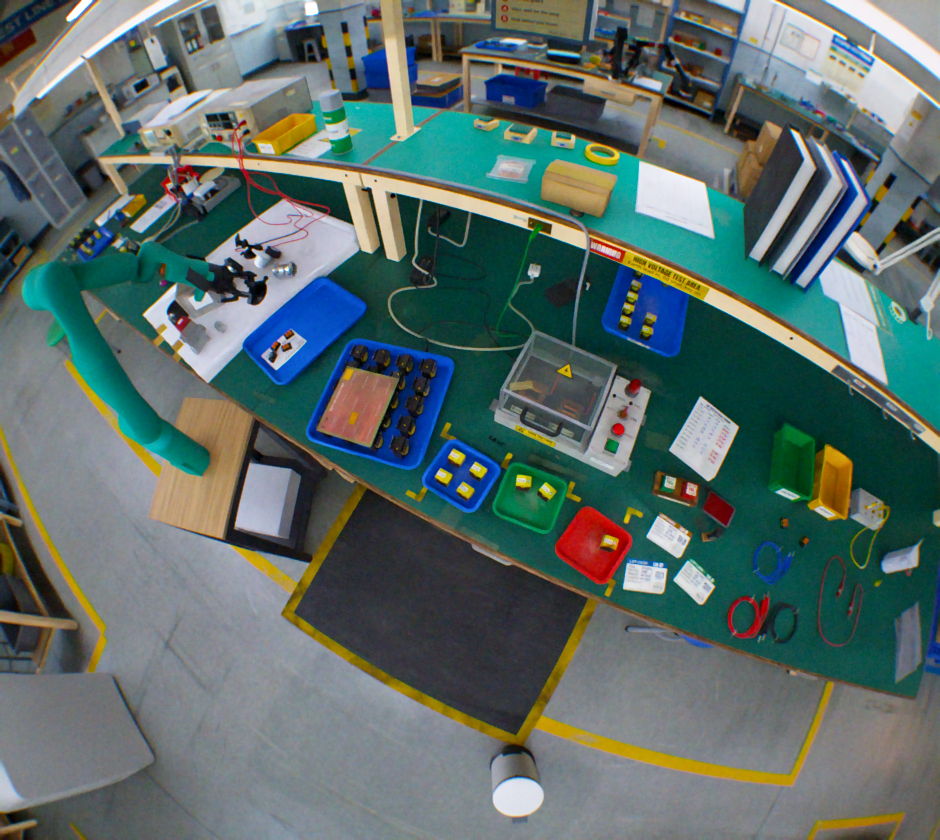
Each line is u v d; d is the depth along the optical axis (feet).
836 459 2.912
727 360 3.545
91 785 1.959
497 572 4.995
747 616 2.474
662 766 3.619
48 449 5.699
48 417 6.064
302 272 3.945
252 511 4.529
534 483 3.030
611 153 3.223
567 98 9.107
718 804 3.155
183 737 3.630
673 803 3.295
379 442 3.057
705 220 2.806
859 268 7.926
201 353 3.513
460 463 2.993
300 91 3.593
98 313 7.430
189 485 3.238
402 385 3.309
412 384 3.245
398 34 2.400
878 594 2.357
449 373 3.356
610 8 10.398
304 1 13.975
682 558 2.734
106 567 4.742
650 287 3.941
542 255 4.139
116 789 2.813
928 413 1.990
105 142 10.131
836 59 6.887
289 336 3.628
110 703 3.380
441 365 3.493
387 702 4.209
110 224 5.210
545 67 8.056
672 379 3.443
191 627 4.480
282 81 3.497
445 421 3.276
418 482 3.051
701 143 10.662
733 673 4.149
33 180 7.848
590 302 3.838
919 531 2.565
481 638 4.608
